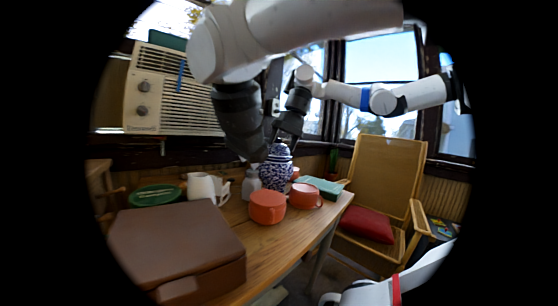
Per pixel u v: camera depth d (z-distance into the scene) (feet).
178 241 0.419
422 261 0.556
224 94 0.593
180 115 1.329
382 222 2.154
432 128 2.767
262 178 1.440
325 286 2.196
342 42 4.565
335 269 2.636
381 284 0.664
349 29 0.207
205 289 0.355
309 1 0.179
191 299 0.317
